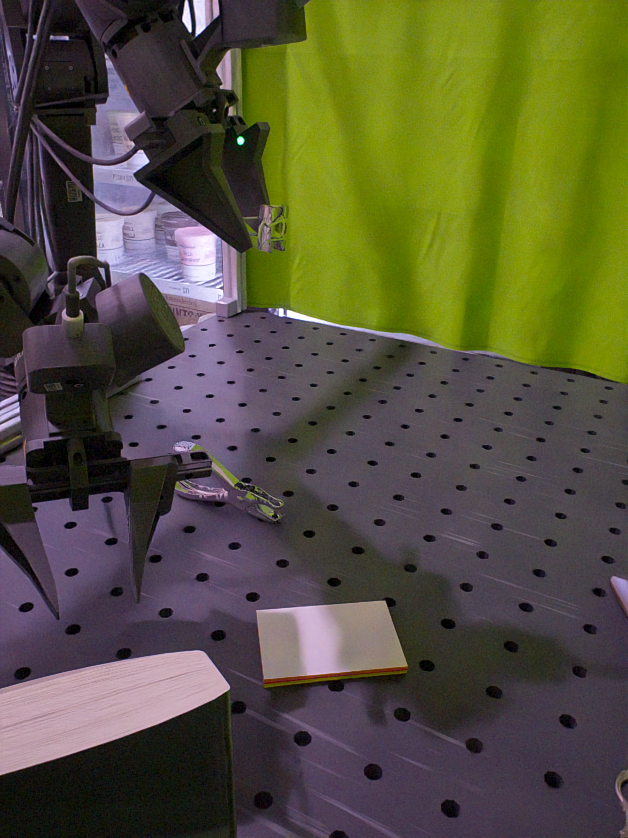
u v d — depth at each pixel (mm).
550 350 1065
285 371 1038
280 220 511
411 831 427
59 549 659
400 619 588
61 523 696
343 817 434
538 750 479
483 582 631
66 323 378
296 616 575
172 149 438
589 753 478
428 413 927
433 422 904
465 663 546
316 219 1170
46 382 398
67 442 429
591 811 441
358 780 457
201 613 589
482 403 957
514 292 1061
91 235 796
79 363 384
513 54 936
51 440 424
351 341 1153
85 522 698
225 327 1198
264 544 673
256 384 996
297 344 1136
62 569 634
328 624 568
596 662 550
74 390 422
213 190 472
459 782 457
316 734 487
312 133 1114
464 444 855
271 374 1028
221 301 1236
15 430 817
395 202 1095
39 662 538
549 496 757
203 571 636
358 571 641
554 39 906
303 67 1079
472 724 497
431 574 639
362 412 925
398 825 430
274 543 675
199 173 468
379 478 782
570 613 598
